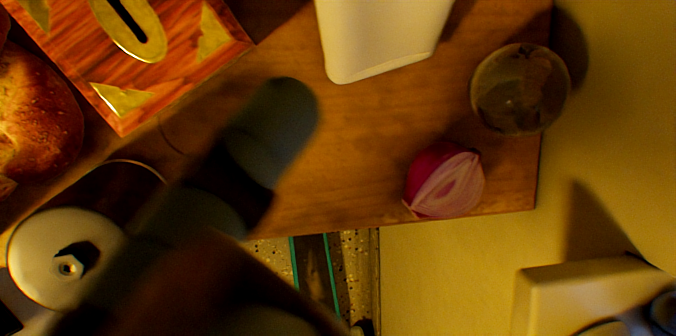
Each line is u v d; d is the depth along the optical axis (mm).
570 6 404
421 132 432
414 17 313
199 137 396
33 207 387
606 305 338
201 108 389
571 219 428
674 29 304
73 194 284
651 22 322
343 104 411
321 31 306
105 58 233
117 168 348
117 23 230
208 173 75
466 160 403
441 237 776
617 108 360
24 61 324
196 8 234
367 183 436
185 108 387
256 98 86
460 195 400
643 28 329
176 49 238
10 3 220
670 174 317
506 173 461
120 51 233
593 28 378
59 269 267
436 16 315
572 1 401
